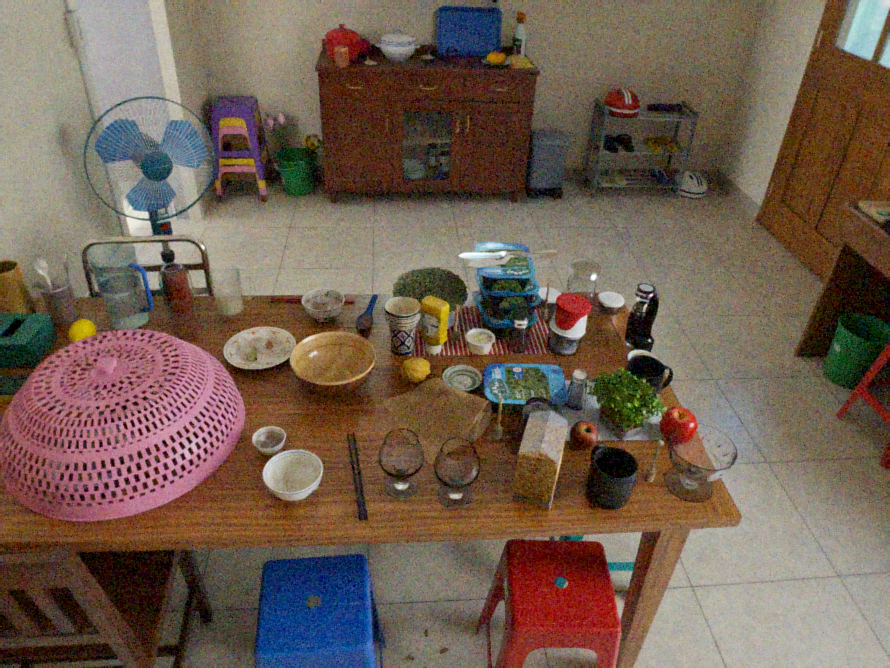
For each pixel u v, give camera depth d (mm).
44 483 1182
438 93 3817
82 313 1772
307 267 3518
